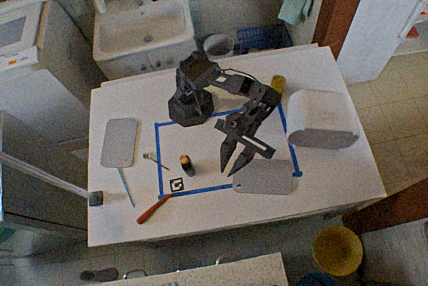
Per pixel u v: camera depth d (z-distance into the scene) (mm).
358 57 1812
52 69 1414
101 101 1347
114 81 1389
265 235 1811
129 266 1816
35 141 1542
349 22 1386
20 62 1294
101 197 1148
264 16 2099
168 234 1077
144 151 1222
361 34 1598
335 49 1579
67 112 1748
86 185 2005
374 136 1988
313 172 1113
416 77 2140
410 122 2000
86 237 1791
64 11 1644
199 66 858
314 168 1119
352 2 1259
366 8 1404
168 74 1366
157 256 1825
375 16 1469
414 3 1403
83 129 1977
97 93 1368
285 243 1779
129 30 1797
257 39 2236
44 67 1349
